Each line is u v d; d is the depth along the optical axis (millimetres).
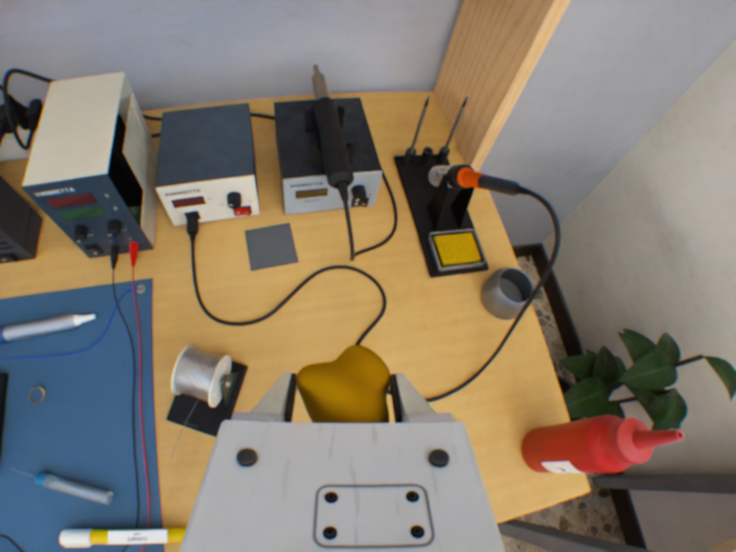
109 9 440
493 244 539
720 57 670
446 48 599
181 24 483
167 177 432
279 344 452
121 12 447
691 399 843
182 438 398
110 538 334
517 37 408
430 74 645
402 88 665
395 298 490
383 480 104
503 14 423
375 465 109
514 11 403
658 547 950
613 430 296
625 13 567
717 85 688
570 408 763
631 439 285
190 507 371
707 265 775
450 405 444
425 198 545
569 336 1279
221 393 397
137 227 429
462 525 91
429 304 492
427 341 472
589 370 869
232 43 527
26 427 377
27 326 404
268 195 532
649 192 901
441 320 485
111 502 360
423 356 464
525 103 739
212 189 447
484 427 437
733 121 671
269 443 116
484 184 400
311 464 109
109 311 441
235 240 500
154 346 434
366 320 475
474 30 491
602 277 1110
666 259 880
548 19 360
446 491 101
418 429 122
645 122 840
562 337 1318
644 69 686
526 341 485
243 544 86
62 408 391
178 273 473
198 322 452
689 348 840
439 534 89
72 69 498
